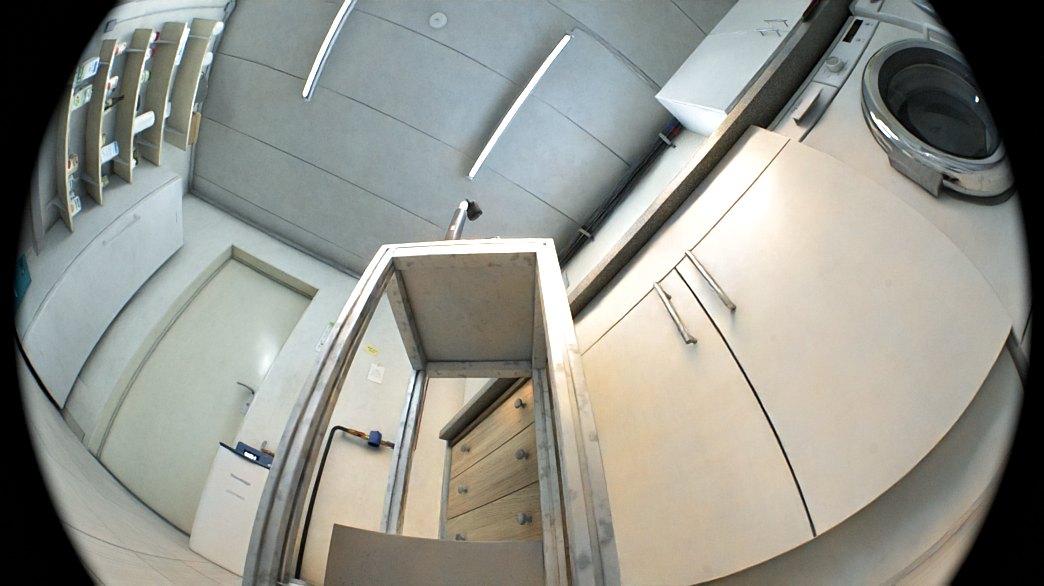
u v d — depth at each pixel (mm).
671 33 1407
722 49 1091
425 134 1876
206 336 1434
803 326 336
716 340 472
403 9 1283
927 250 157
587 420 342
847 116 311
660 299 632
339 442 1571
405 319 748
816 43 345
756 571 261
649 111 1797
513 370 885
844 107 316
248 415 1288
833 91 335
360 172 1998
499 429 1043
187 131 1119
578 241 2327
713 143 585
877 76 194
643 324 648
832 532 198
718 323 481
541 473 645
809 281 345
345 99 1634
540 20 1410
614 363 677
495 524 801
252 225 2074
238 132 1583
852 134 304
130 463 574
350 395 1825
